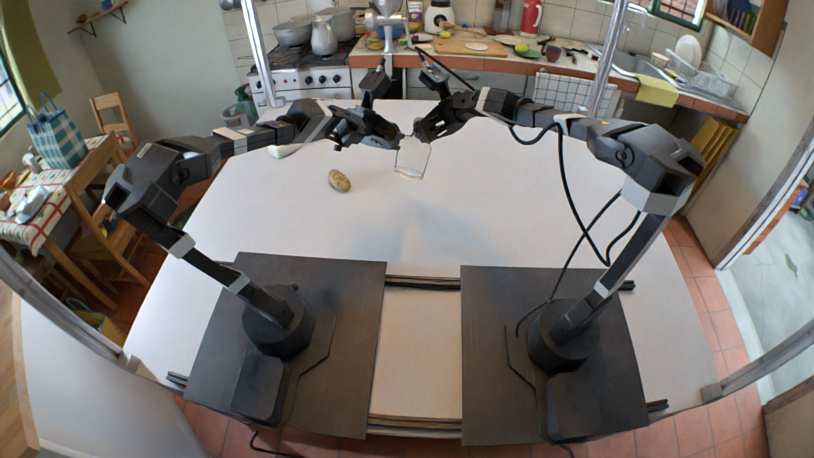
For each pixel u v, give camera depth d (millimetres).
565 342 499
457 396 547
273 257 736
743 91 1176
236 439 1059
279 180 969
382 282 689
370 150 1059
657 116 1905
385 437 1101
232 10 1607
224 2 1537
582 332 509
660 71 1397
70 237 1796
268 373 500
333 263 724
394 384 566
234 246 793
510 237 799
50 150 1045
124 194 263
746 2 894
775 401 807
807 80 667
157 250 1732
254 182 968
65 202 1032
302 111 425
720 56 1306
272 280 693
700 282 1480
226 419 1113
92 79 1813
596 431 413
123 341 1220
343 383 543
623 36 1539
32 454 241
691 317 606
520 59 1286
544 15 1551
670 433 969
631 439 994
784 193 991
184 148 294
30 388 347
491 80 1438
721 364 1126
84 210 966
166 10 1551
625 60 1552
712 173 1537
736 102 1254
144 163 261
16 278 294
